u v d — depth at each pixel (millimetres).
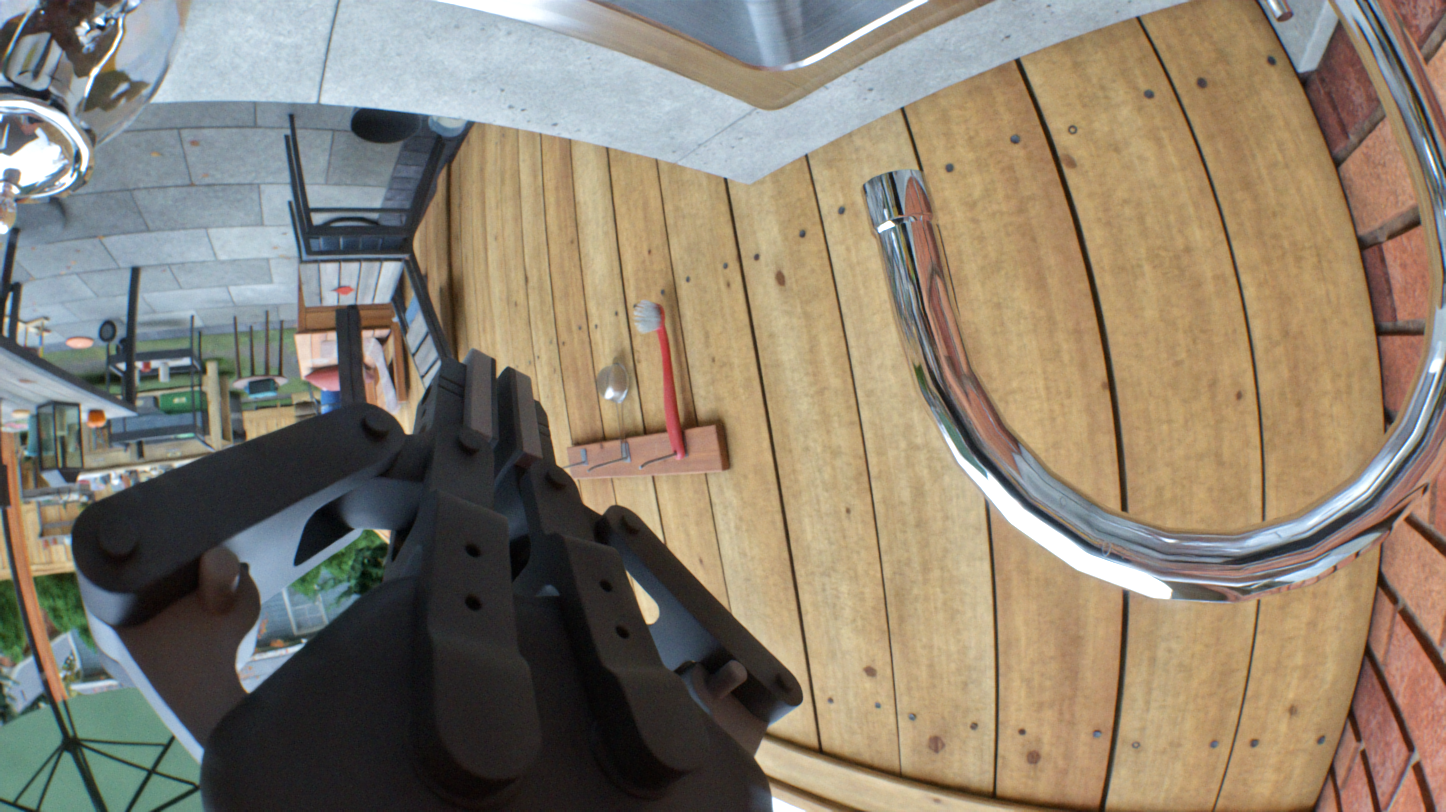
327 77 237
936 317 158
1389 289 175
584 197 971
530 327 1190
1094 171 376
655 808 54
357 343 1919
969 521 506
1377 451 67
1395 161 121
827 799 651
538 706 57
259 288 2136
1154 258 351
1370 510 64
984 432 150
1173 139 317
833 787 639
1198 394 336
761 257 670
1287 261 262
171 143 860
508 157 1254
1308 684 236
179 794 739
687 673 95
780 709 93
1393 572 173
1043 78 390
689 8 319
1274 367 282
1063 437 431
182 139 880
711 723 76
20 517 976
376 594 53
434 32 243
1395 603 163
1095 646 407
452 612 52
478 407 101
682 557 852
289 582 58
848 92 420
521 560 100
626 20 284
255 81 203
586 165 960
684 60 342
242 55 176
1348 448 230
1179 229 330
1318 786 193
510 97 339
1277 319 276
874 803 588
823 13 346
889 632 584
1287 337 270
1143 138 337
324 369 2623
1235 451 312
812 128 482
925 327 159
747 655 98
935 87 416
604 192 917
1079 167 386
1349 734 178
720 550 781
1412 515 157
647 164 821
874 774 591
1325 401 247
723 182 702
